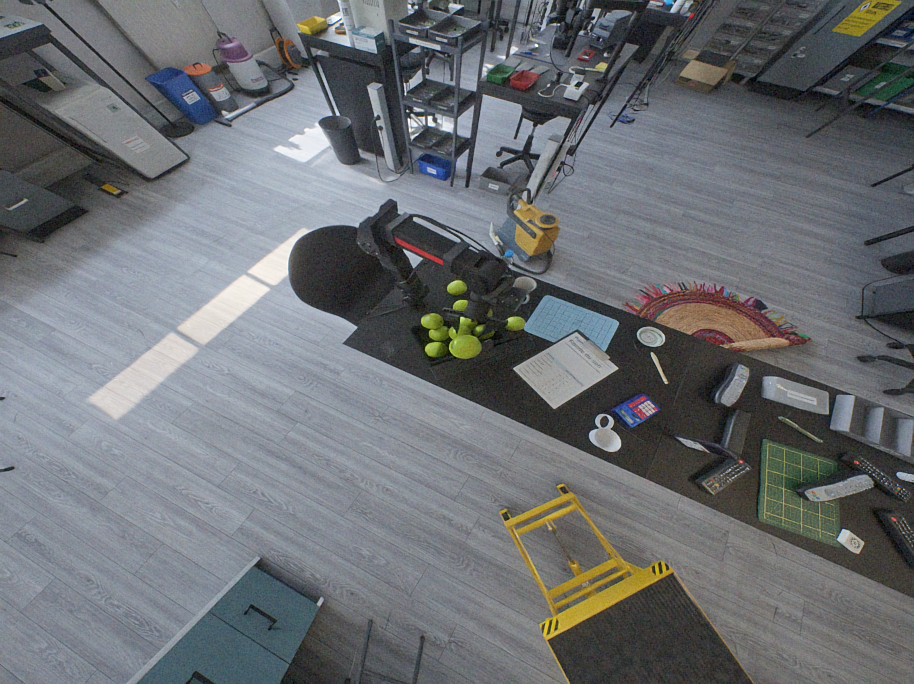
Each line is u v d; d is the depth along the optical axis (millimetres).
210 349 1453
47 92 1476
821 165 2199
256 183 1949
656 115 2412
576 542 1160
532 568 1008
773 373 740
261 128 2194
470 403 1378
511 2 2946
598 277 1706
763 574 1134
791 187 2085
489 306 488
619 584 653
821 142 2320
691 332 1564
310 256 785
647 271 1734
